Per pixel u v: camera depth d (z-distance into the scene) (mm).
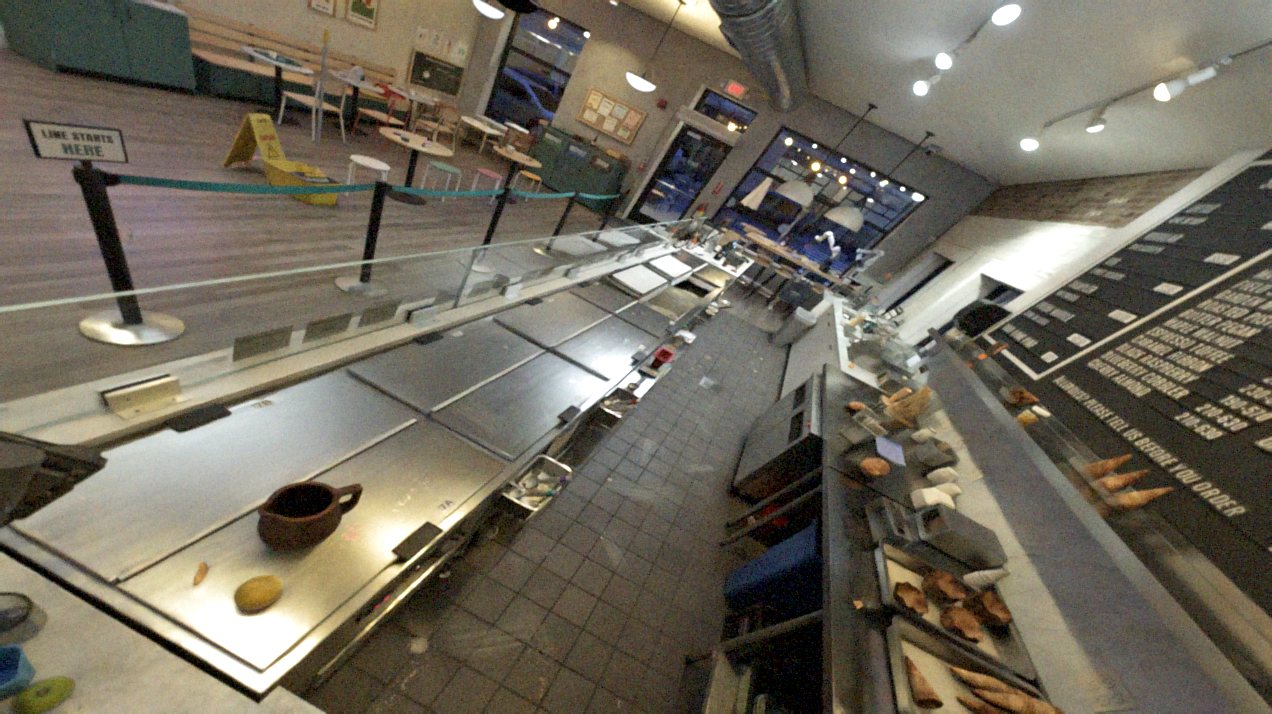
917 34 2999
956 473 2263
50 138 1383
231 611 748
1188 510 1398
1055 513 1731
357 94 5577
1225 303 1832
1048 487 1841
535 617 1698
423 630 1512
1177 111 2418
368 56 6153
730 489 2844
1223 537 1280
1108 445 1781
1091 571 1477
